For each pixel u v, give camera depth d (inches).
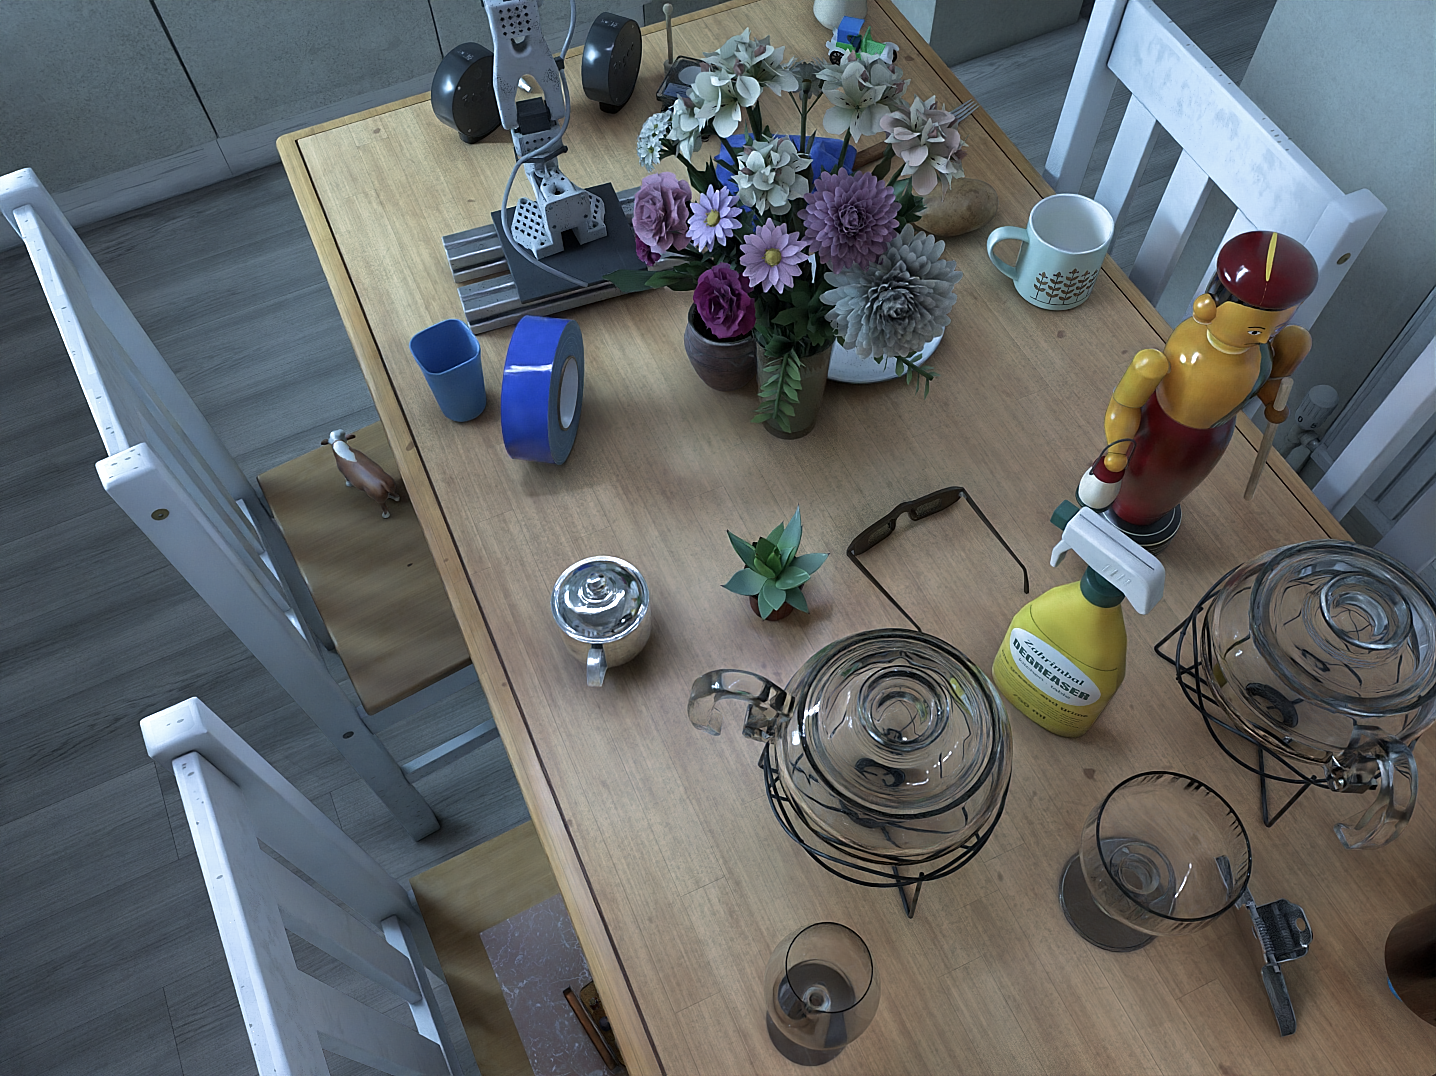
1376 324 68.07
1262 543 45.80
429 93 60.42
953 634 44.02
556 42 103.48
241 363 89.31
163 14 83.87
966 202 52.24
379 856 69.82
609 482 47.77
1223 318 34.65
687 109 38.15
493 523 46.85
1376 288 67.03
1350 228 41.40
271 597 52.97
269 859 35.07
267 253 95.13
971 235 54.47
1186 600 44.59
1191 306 51.84
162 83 87.79
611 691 43.06
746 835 40.25
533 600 45.05
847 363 50.26
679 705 42.73
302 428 86.07
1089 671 37.51
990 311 52.09
